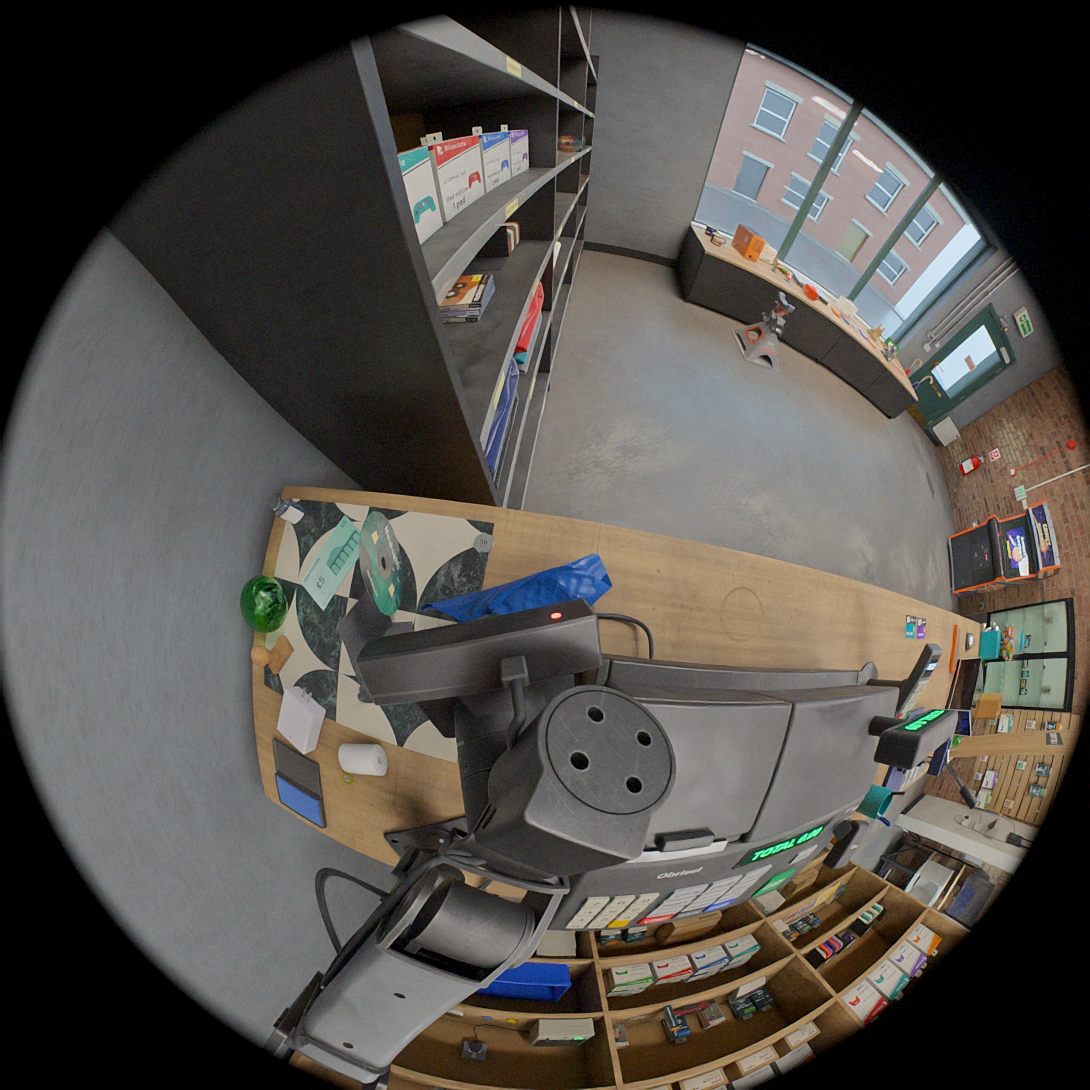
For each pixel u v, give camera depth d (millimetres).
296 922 210
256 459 387
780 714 211
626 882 198
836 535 1416
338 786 379
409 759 394
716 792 201
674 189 934
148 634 166
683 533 1402
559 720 115
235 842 207
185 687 234
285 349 253
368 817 371
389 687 160
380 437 500
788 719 210
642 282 1723
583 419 1491
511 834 88
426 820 376
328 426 461
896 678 401
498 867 122
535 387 1365
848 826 169
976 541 880
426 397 385
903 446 1601
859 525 1431
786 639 424
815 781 198
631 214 1325
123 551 116
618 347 1581
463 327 587
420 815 377
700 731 211
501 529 448
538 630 163
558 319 1451
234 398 285
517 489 1281
